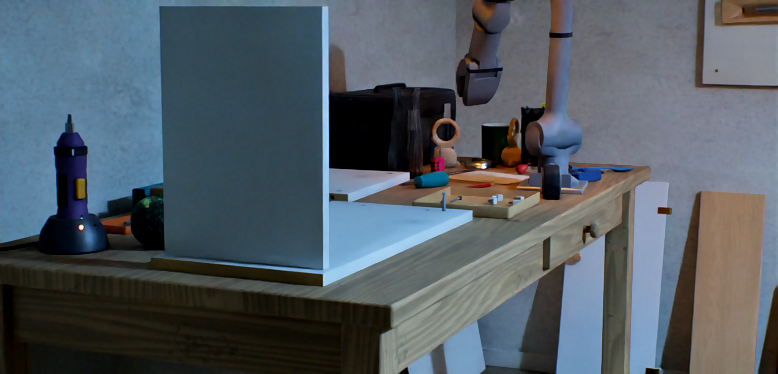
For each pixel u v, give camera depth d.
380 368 1.605
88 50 2.180
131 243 1.966
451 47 3.851
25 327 1.861
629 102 3.682
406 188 2.603
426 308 1.662
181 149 1.747
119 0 2.255
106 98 2.236
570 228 2.468
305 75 1.653
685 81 3.608
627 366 3.028
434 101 3.013
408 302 1.599
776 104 3.513
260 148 1.695
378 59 3.341
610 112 3.709
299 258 1.691
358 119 2.840
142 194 2.221
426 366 3.504
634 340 3.643
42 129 2.078
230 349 1.717
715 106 3.582
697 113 3.605
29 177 2.054
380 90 2.939
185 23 1.719
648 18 3.629
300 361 1.674
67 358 2.175
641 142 3.682
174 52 1.732
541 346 3.890
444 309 1.865
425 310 1.792
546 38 3.761
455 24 3.872
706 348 3.590
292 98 1.665
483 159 2.941
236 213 1.723
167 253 1.779
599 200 2.534
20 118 2.025
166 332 1.758
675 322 3.708
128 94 2.297
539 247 2.321
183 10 1.718
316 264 1.682
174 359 1.758
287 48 1.659
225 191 1.726
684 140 3.630
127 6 2.278
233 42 1.692
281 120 1.676
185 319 1.742
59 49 2.106
